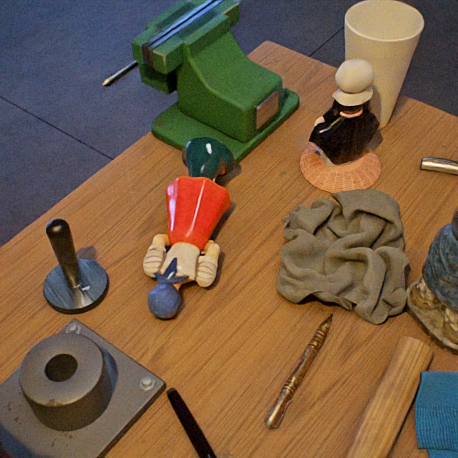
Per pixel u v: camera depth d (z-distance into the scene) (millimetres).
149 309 663
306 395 618
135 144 851
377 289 661
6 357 651
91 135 2228
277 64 958
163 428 600
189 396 620
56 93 2381
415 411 598
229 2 836
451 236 577
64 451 575
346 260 695
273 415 594
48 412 562
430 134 853
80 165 2133
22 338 665
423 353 616
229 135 835
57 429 586
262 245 738
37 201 2032
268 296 692
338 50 2521
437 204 773
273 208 774
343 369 635
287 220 721
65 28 2656
